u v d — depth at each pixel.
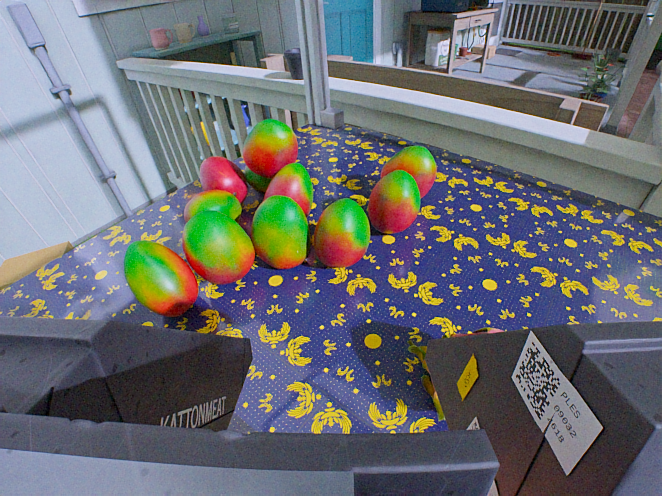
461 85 0.849
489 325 0.317
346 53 2.896
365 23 2.927
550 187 0.502
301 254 0.363
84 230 1.778
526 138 0.572
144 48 1.632
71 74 1.428
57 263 0.420
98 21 1.419
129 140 1.780
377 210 0.388
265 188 0.477
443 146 0.723
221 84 1.117
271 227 0.339
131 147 1.806
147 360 0.059
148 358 0.060
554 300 0.335
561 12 5.059
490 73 4.216
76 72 1.440
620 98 2.436
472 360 0.087
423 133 0.737
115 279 0.391
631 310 0.317
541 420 0.055
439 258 0.392
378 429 0.251
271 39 2.229
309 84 0.674
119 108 1.666
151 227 0.470
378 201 0.384
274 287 0.370
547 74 4.209
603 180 0.544
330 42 2.690
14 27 1.197
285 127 0.391
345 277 0.376
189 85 1.257
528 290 0.347
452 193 0.497
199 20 1.682
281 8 2.174
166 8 1.625
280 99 0.972
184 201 0.519
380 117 0.786
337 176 0.549
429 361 0.132
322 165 0.581
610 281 0.349
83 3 1.334
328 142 0.656
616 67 4.654
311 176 0.553
